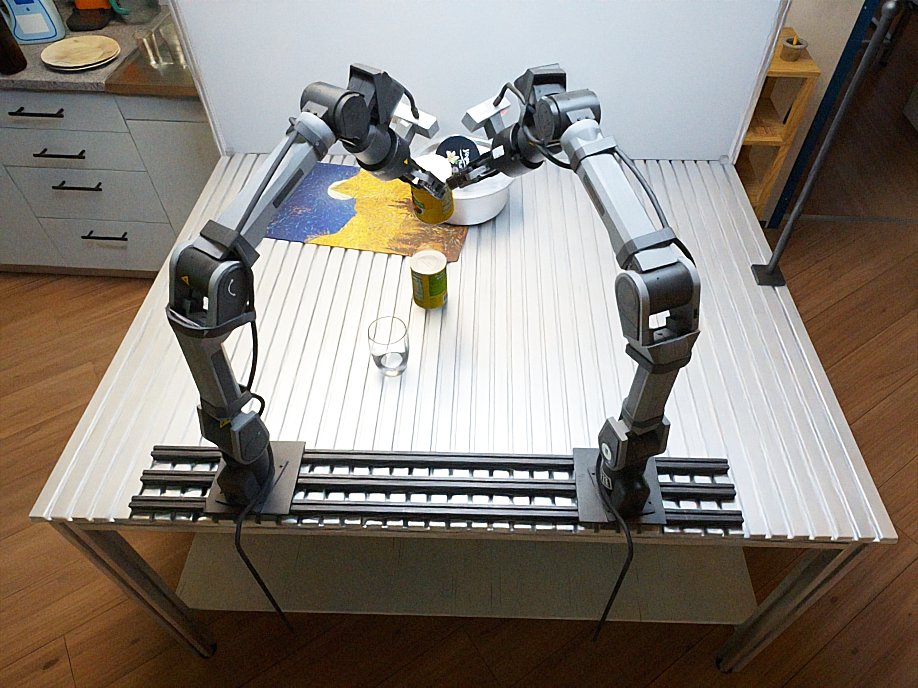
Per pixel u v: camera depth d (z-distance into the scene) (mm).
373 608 1504
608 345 1288
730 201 1615
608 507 1014
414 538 1620
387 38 1521
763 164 2618
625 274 753
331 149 1747
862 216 2903
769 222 2822
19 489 1975
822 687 1607
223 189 1648
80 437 1139
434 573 1560
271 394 1205
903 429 2127
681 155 1732
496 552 1596
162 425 1157
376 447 1140
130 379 1228
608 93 1607
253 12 1485
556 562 1579
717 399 1197
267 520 1033
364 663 1642
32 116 1977
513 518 1027
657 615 1494
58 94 1962
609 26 1487
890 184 3071
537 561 1580
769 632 1407
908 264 2682
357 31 1511
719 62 1543
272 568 1568
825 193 3022
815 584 1185
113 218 2314
